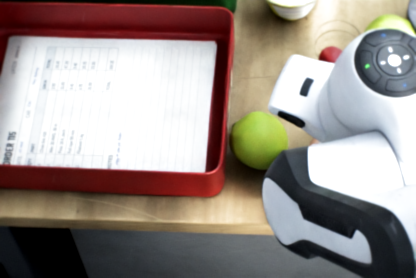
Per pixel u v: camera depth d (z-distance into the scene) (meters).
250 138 1.111
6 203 1.149
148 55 1.251
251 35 1.269
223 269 1.456
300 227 0.794
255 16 1.286
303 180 0.795
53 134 1.192
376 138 0.836
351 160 0.818
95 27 1.271
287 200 0.806
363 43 0.817
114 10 1.238
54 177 1.123
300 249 0.817
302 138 1.181
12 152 1.180
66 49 1.262
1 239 1.267
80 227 1.153
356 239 0.696
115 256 1.437
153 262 1.448
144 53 1.253
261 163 1.122
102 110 1.208
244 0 1.302
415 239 0.644
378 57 0.808
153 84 1.226
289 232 0.817
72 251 1.930
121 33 1.273
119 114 1.203
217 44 1.258
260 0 1.300
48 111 1.210
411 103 0.801
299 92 0.951
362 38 0.823
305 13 1.254
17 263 1.333
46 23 1.271
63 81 1.234
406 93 0.797
